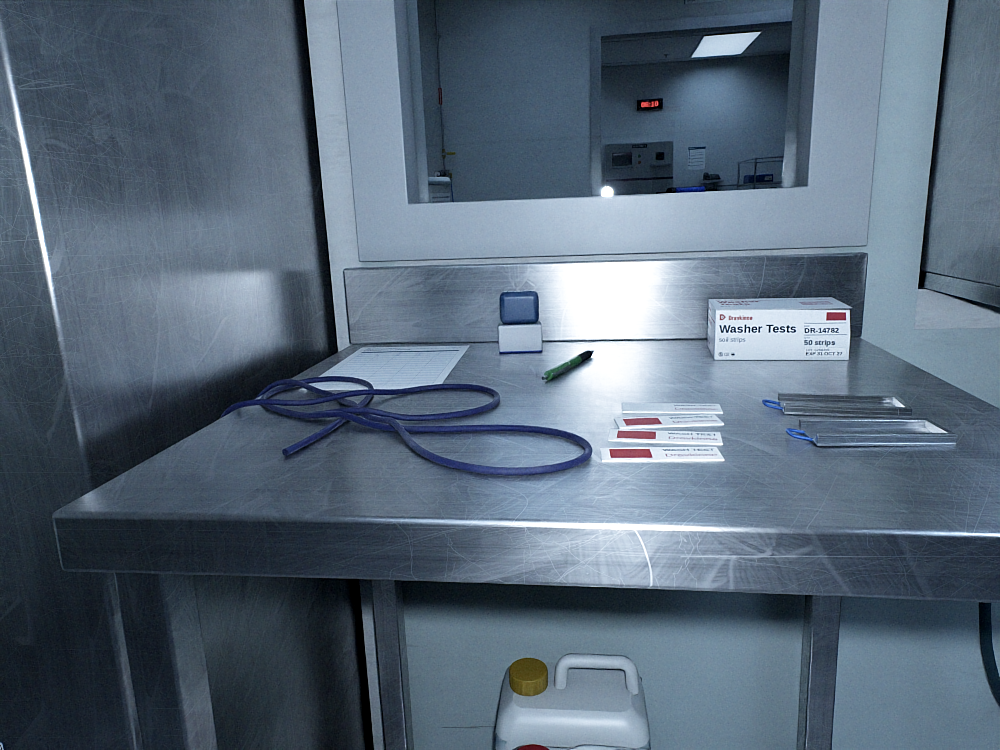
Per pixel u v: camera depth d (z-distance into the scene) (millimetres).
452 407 625
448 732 1122
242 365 755
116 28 567
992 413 551
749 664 1028
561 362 787
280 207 848
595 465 473
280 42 854
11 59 467
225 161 725
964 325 886
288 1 877
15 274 498
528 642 1067
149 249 602
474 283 904
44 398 518
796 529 375
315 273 949
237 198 748
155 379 609
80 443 524
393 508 417
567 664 900
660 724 1070
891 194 861
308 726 921
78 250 522
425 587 1069
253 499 439
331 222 959
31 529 545
